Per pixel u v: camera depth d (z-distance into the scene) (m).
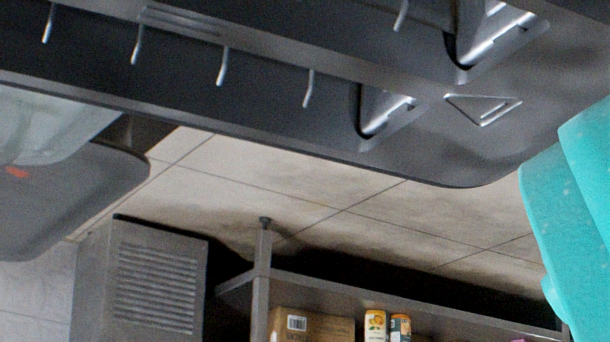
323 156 0.304
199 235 3.509
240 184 3.095
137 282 3.241
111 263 3.186
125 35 0.264
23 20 0.244
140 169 0.584
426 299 4.346
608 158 0.056
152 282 3.280
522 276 4.081
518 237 3.648
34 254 0.719
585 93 0.273
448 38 0.291
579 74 0.263
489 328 4.012
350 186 3.151
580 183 0.056
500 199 3.301
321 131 0.298
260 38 0.237
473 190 3.221
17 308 3.285
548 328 4.860
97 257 3.248
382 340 3.686
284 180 3.082
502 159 0.313
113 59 0.260
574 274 0.053
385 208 3.339
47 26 0.244
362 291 3.584
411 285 4.151
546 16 0.235
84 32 0.256
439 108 0.278
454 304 4.430
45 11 0.249
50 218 0.642
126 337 3.173
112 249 3.198
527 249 3.774
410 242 3.660
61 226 0.666
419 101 0.287
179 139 2.764
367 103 0.306
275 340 3.617
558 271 0.054
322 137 0.298
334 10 0.248
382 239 3.620
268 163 2.956
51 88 0.251
